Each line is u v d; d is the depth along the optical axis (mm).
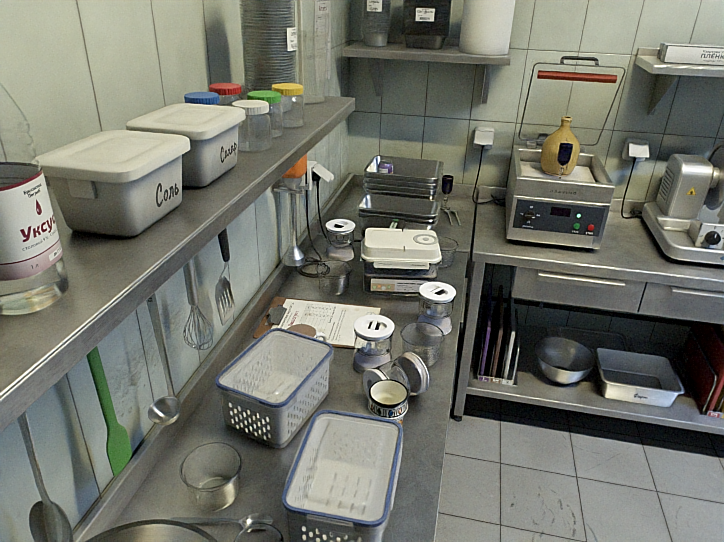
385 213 2177
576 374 2343
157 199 660
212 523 1039
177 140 699
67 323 494
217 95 1009
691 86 2229
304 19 1811
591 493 2171
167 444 1200
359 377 1425
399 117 2535
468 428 2466
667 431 2480
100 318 514
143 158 629
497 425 2487
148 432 1170
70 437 926
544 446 2382
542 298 2132
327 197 2383
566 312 2799
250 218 1572
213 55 1244
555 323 2840
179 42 1101
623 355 2501
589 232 2058
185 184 804
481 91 2408
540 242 2182
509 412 2563
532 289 2124
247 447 1207
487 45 2084
